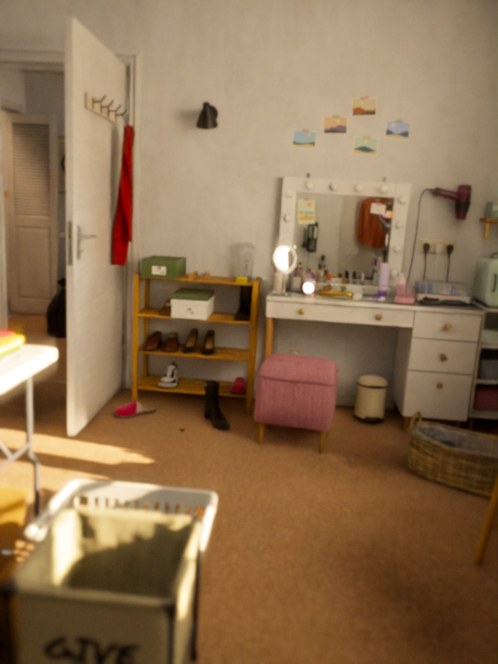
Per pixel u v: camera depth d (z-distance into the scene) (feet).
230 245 11.868
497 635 5.691
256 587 6.202
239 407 11.849
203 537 5.569
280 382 9.639
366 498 8.318
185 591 4.627
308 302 10.486
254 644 5.383
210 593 6.061
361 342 12.058
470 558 6.977
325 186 11.307
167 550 4.915
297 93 11.174
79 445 9.543
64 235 9.280
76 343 9.574
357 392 11.472
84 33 8.971
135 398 11.649
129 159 10.706
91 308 10.212
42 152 18.871
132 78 11.319
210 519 5.903
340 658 5.275
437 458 8.873
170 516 4.883
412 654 5.375
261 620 5.705
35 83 19.303
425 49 10.839
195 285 12.094
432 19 10.728
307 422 9.659
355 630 5.644
